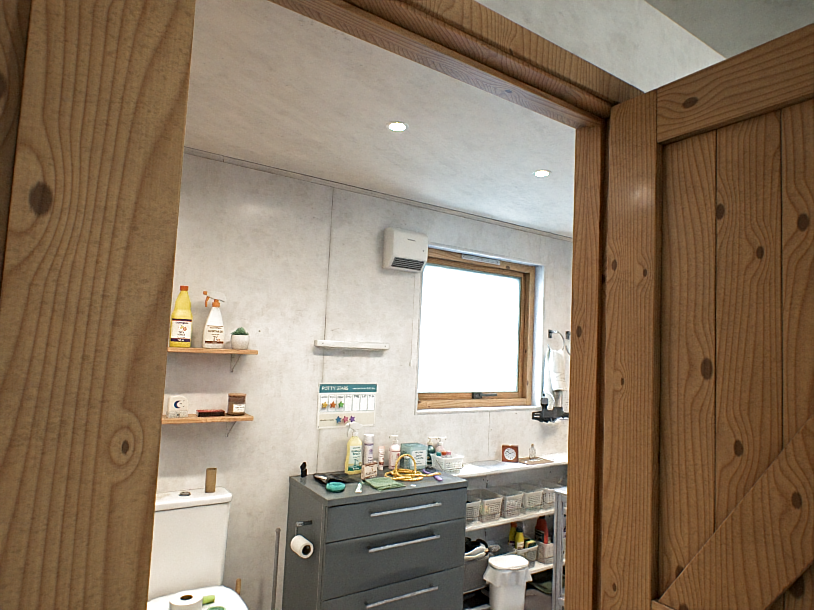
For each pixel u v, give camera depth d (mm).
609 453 1082
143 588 457
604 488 1086
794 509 805
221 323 2374
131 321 460
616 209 1115
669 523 986
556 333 3782
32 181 426
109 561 444
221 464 2441
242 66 1638
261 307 2573
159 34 481
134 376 460
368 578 2359
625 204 1097
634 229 1074
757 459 869
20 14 443
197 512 2217
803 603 801
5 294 414
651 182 1050
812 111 842
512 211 3193
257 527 2524
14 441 413
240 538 2478
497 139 2112
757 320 886
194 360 2390
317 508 2338
